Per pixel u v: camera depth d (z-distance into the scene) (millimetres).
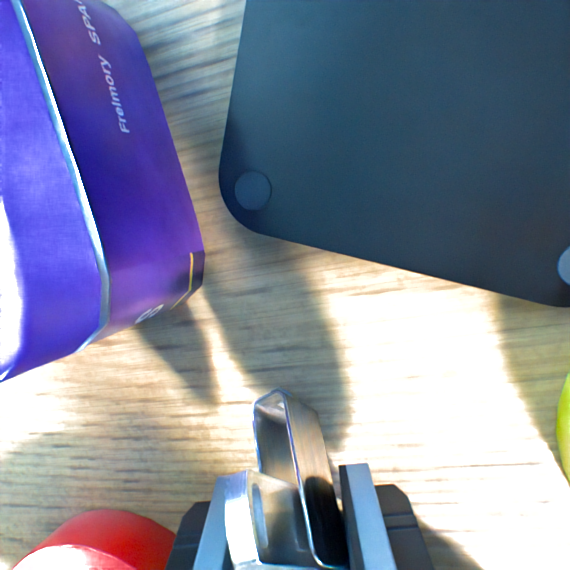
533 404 117
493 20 100
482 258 108
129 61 120
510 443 120
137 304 106
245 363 137
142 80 123
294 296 130
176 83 129
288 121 115
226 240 133
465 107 104
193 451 147
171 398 146
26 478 167
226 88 126
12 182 78
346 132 112
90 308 91
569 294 104
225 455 144
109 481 157
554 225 103
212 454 145
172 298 122
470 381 121
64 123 93
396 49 106
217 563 90
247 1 113
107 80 110
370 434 130
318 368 131
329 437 134
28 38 90
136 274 104
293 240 119
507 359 117
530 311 114
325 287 127
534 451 119
